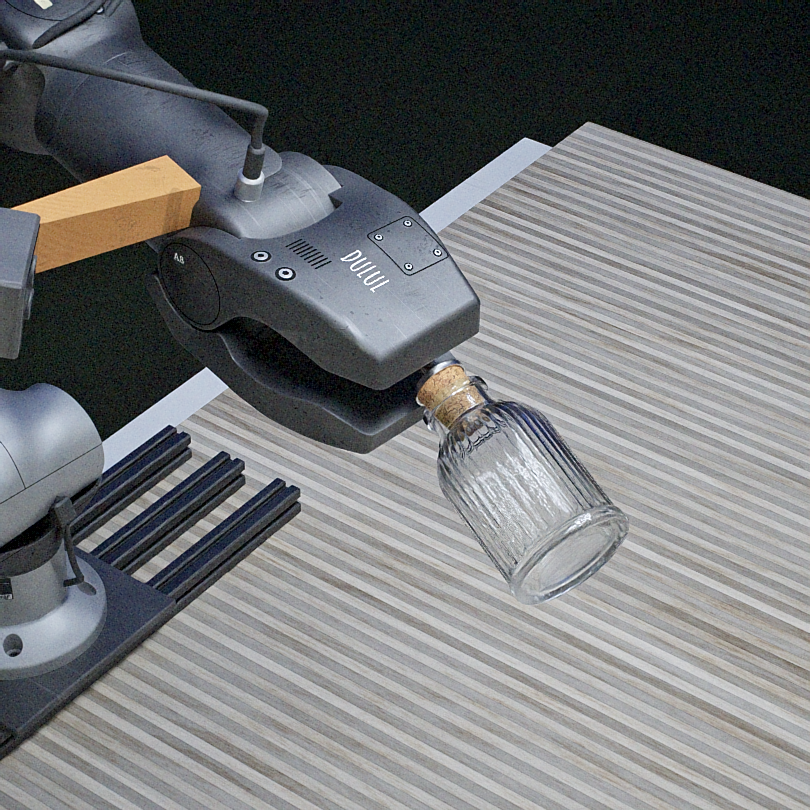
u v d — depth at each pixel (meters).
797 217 1.617
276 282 0.813
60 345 2.810
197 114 0.876
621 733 1.173
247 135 0.882
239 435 1.386
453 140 3.268
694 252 1.574
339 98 3.372
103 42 0.894
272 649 1.223
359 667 1.212
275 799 1.129
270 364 0.859
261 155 0.831
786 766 1.154
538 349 1.470
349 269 0.824
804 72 3.465
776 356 1.467
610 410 1.414
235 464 1.329
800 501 1.339
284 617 1.245
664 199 1.635
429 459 1.369
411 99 3.372
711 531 1.314
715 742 1.168
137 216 0.834
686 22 3.606
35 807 1.123
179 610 1.245
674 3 3.665
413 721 1.178
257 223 0.841
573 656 1.222
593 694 1.197
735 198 1.638
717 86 3.422
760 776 1.148
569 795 1.135
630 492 1.344
